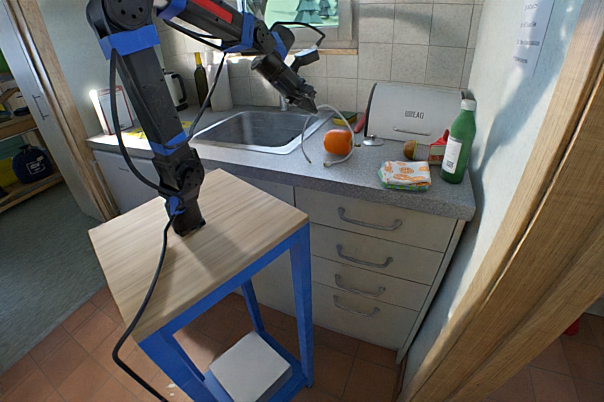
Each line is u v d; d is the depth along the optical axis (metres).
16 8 0.776
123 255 0.419
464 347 0.475
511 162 0.406
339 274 0.874
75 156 1.164
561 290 0.311
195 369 0.835
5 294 1.373
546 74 0.307
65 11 0.912
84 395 0.927
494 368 0.454
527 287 0.347
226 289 0.398
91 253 1.713
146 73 0.320
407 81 0.983
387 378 0.992
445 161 0.600
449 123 0.753
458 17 0.787
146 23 0.284
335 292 0.936
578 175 0.247
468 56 0.837
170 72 1.286
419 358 0.776
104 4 0.245
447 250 0.647
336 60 1.059
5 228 2.008
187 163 0.418
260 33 0.453
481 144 0.620
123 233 0.471
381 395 0.936
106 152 1.093
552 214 0.282
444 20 0.811
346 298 0.929
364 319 0.954
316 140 0.871
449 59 0.872
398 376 0.993
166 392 0.965
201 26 0.396
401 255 0.722
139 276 0.379
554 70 0.285
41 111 1.446
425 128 0.786
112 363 1.059
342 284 0.896
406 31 0.886
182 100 1.355
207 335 1.205
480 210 0.543
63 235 1.899
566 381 0.855
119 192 1.223
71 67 0.998
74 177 1.720
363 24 0.937
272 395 0.842
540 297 0.345
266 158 0.771
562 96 0.246
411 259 0.713
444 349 0.515
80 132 1.096
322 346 1.144
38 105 1.351
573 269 0.289
